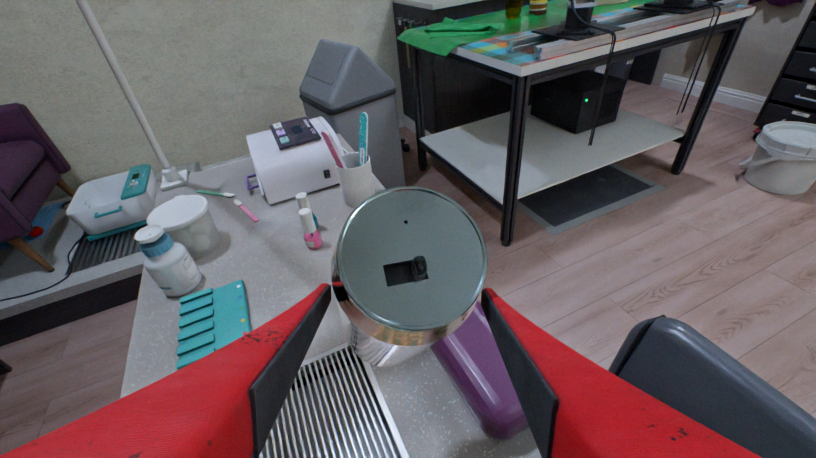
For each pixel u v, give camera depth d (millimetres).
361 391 459
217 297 589
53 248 1790
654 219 1793
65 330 1604
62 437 66
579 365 97
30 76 1918
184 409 74
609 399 82
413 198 162
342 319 192
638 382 420
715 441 69
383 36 2551
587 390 85
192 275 624
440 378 461
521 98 1308
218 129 2427
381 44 2574
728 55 1688
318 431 461
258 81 2376
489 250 1736
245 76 2330
